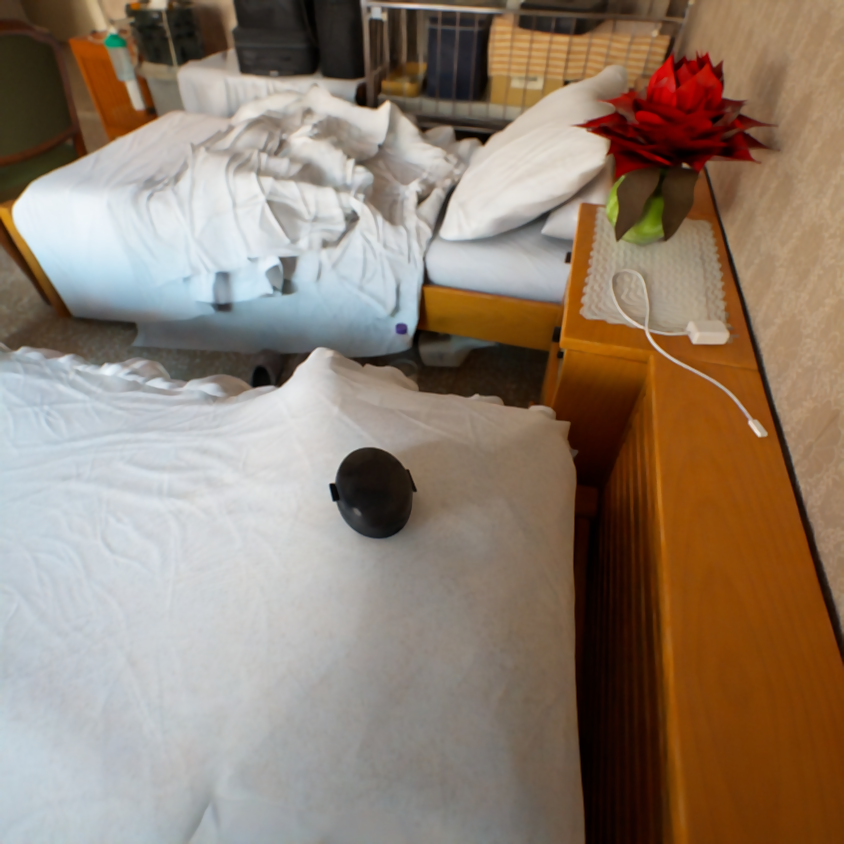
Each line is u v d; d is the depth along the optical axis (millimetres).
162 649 493
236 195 1469
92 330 1881
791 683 463
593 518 933
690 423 682
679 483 614
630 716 577
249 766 390
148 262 1633
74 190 1620
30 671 523
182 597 531
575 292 897
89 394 962
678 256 982
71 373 1029
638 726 546
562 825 402
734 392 724
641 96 907
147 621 528
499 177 1380
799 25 908
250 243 1436
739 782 412
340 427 617
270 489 585
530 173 1309
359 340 1645
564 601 530
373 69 2279
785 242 785
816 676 467
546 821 398
